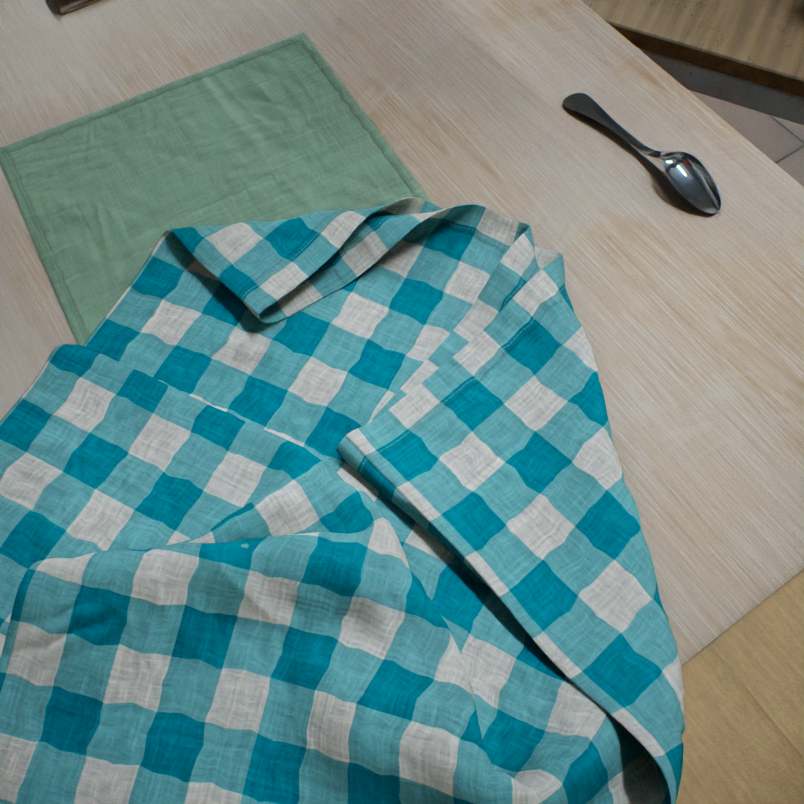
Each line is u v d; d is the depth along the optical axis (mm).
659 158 529
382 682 367
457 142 556
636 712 354
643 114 566
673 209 525
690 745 369
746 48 658
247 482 429
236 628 387
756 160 544
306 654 386
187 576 378
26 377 471
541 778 333
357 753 349
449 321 483
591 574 400
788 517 425
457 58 596
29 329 487
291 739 371
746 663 386
